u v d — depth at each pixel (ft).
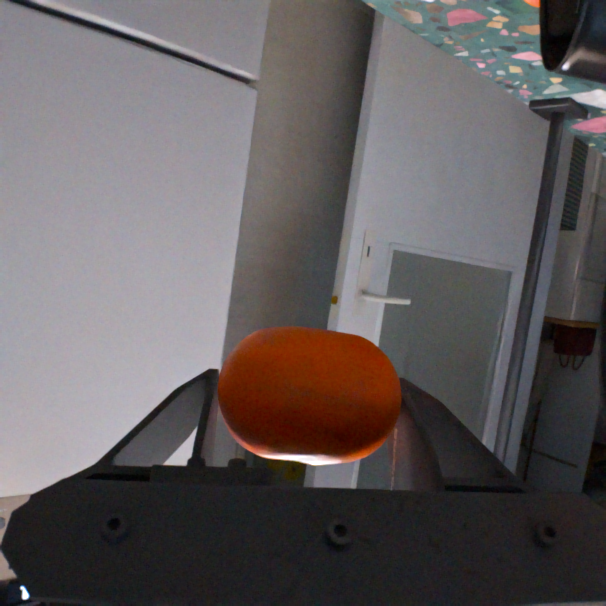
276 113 5.608
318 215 6.172
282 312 6.060
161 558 0.281
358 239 4.363
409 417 0.486
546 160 2.359
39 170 2.362
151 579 0.272
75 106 2.412
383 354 0.486
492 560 0.296
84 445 2.681
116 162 2.568
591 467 10.297
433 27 1.813
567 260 8.117
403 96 4.420
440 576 0.287
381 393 0.456
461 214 5.098
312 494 0.316
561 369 9.955
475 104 4.980
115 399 2.747
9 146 2.269
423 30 1.849
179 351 2.931
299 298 6.185
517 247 5.742
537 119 5.623
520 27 1.695
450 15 1.704
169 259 2.812
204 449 0.434
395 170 4.493
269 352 0.452
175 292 2.862
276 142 5.662
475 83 4.938
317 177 6.078
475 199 5.190
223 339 3.099
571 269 8.060
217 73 2.828
